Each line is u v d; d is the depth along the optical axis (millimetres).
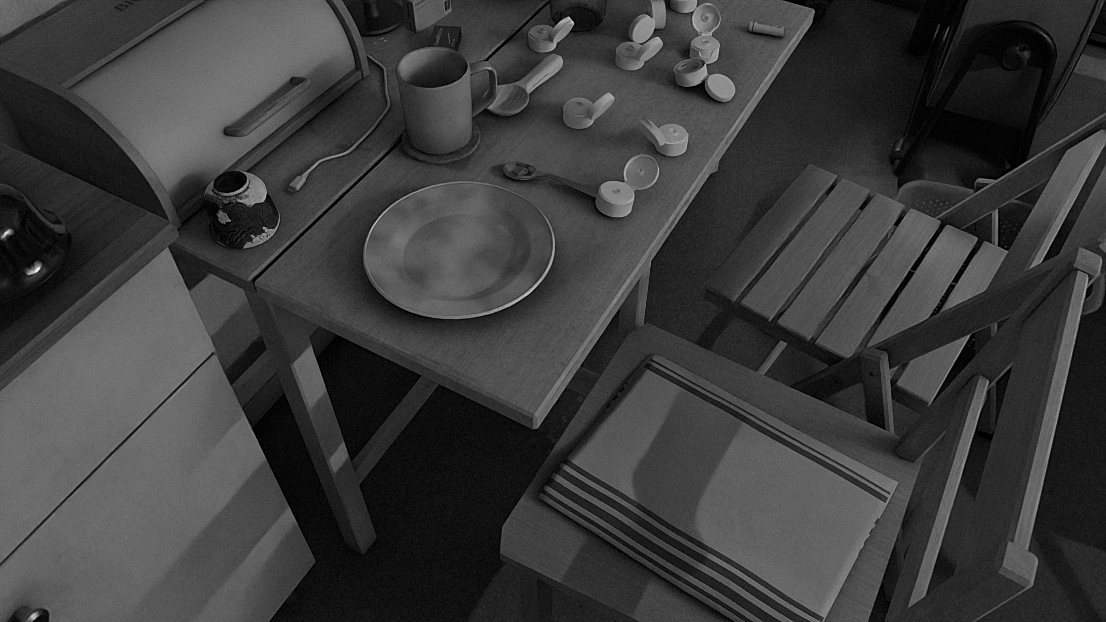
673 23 1231
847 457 1106
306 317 907
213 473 1037
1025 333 853
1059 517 1547
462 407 1703
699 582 982
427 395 1515
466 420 1684
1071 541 1517
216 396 987
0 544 787
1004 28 1690
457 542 1522
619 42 1200
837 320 1257
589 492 1054
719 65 1166
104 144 904
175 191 949
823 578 998
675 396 1163
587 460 1094
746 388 1180
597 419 1145
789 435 1125
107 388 834
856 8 2630
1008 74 1785
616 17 1241
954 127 2201
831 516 1048
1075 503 1564
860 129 2254
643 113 1099
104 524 901
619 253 942
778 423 1139
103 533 905
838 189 1437
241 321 1535
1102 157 2185
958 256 1339
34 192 843
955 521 1543
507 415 832
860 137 2233
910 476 1092
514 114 1080
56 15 979
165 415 923
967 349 1746
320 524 1544
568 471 1073
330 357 1782
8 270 716
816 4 2523
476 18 1239
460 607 1447
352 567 1492
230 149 996
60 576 871
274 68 1023
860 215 1397
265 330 1061
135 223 814
